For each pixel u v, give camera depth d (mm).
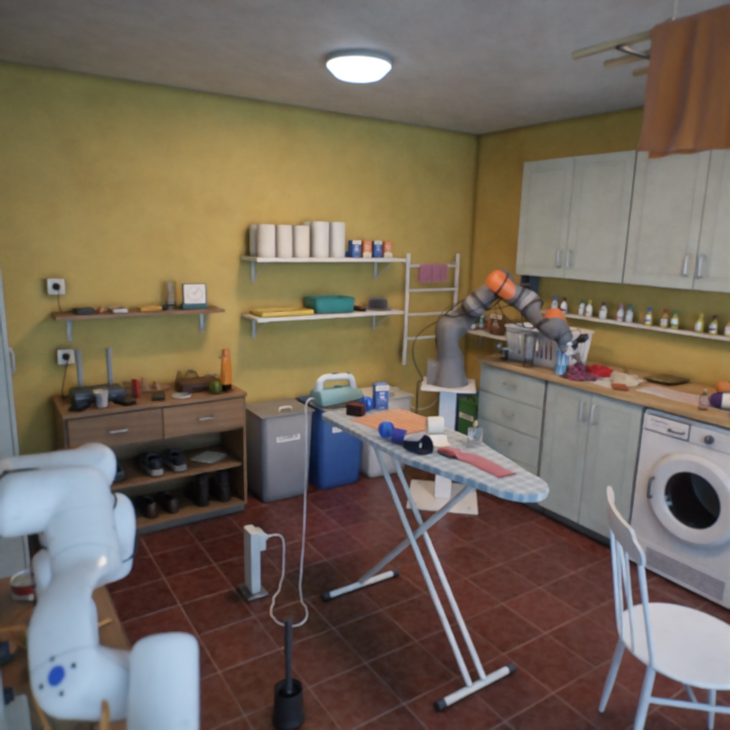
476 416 4472
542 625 2670
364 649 2485
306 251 3756
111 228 3335
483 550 3304
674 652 1832
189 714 654
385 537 3419
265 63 2856
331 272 4157
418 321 4662
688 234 3064
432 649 2496
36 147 3069
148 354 3575
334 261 3856
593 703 2224
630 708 2204
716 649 1851
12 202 3056
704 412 2817
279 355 4055
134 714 643
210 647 2472
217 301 3747
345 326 4302
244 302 3847
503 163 4467
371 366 4495
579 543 3407
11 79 2958
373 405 2820
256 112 3661
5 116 2973
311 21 2278
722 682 1711
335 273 4176
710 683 1706
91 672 637
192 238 3590
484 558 3221
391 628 2623
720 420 2727
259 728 2072
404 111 3861
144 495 3700
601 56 2609
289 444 3806
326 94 3452
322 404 2808
